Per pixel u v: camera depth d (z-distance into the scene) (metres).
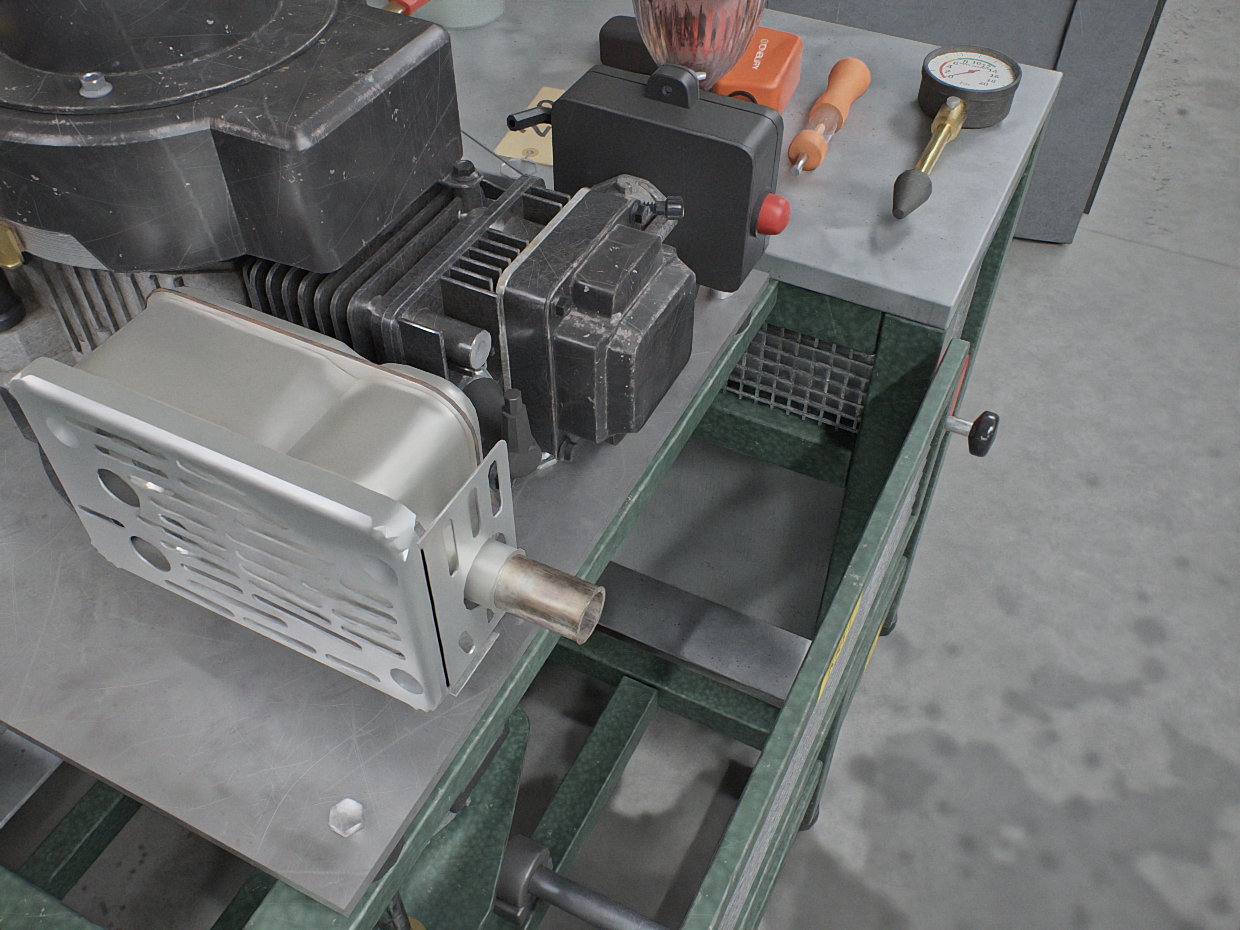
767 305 0.714
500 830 0.916
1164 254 1.900
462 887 0.884
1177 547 1.465
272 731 0.477
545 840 1.026
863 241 0.716
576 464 0.583
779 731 0.499
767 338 0.821
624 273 0.476
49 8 0.413
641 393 0.497
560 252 0.482
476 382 0.471
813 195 0.752
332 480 0.370
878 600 0.726
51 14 0.414
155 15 0.421
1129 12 1.613
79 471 0.432
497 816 0.924
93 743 0.473
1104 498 1.523
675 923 1.132
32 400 0.409
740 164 0.551
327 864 0.437
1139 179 2.056
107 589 0.528
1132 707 1.302
